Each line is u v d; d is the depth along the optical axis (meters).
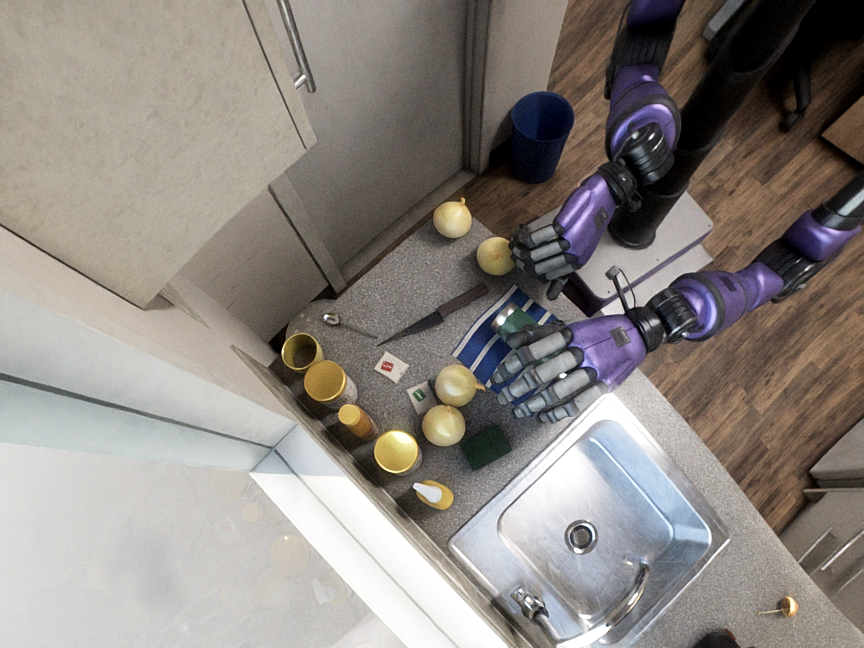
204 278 1.311
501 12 1.190
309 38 0.954
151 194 0.386
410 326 1.020
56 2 0.268
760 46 0.873
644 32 0.876
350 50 1.045
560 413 0.765
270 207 1.257
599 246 1.584
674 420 0.963
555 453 0.993
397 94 1.273
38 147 0.299
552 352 0.740
